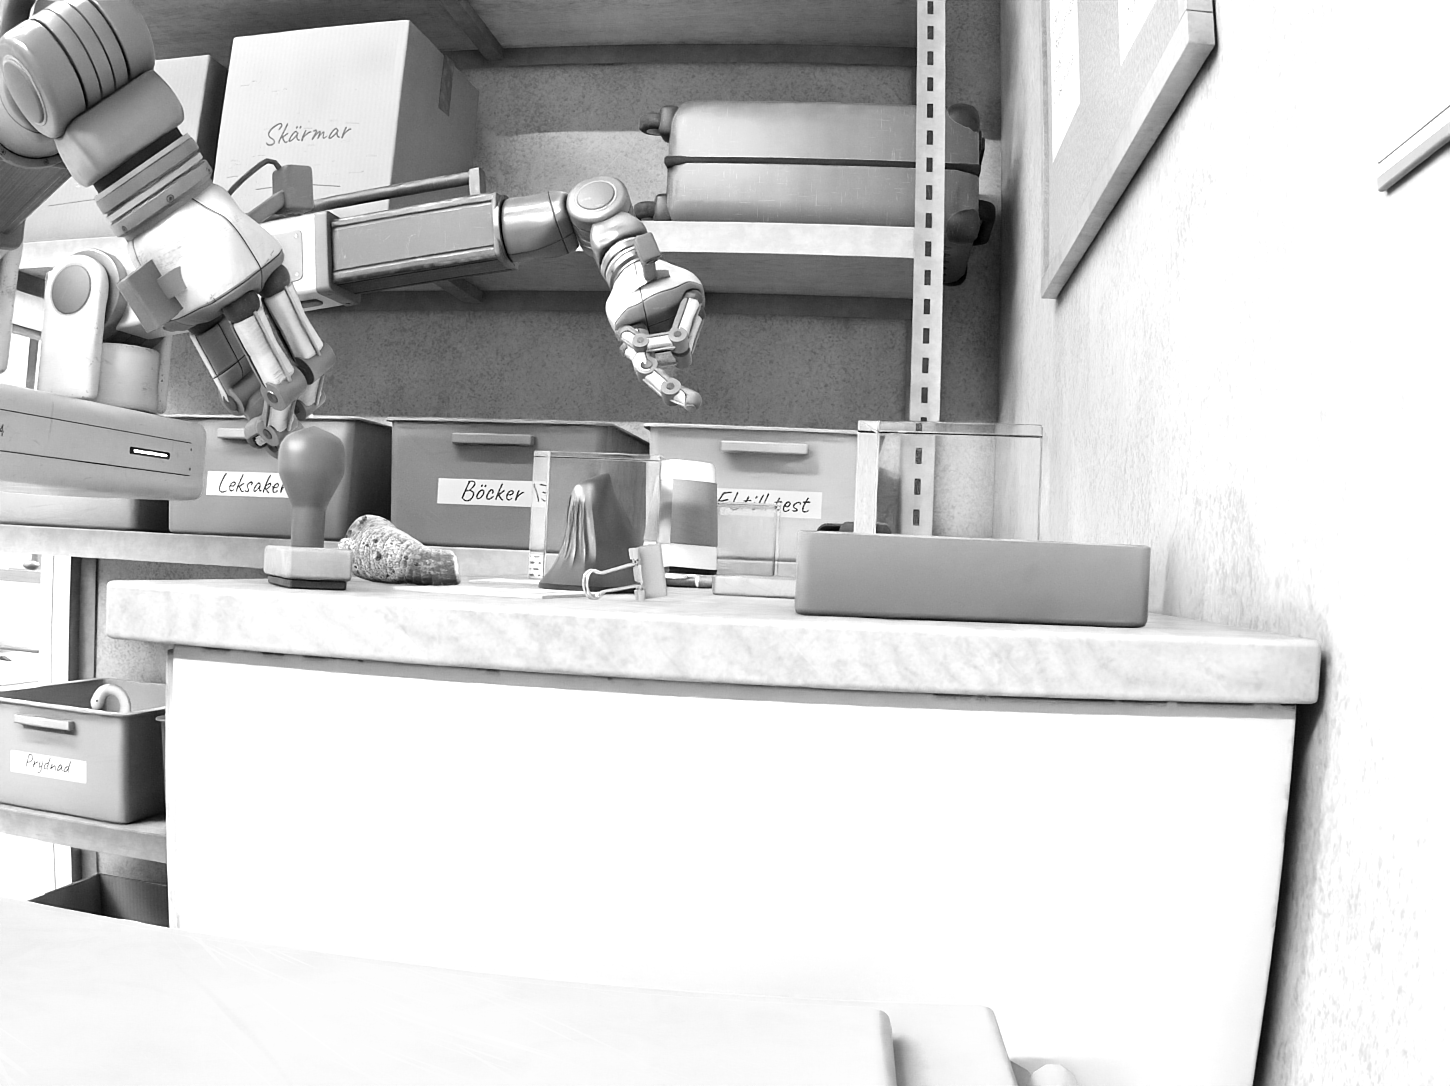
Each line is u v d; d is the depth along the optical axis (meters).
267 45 1.905
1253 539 0.618
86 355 1.348
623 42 2.226
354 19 2.106
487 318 2.258
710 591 0.933
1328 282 0.506
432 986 0.427
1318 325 0.521
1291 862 0.520
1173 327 0.817
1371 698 0.444
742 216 1.820
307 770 0.542
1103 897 0.508
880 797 0.518
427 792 0.537
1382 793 0.424
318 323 2.290
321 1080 0.334
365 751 0.540
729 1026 0.407
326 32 1.891
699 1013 0.419
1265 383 0.603
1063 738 0.511
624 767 0.529
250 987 0.403
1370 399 0.457
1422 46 0.379
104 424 1.280
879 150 1.796
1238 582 0.643
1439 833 0.370
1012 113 1.959
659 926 0.526
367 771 0.540
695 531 1.212
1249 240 0.630
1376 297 0.449
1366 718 0.447
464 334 2.261
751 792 0.523
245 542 1.823
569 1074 0.358
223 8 2.025
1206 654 0.497
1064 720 0.512
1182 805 0.506
